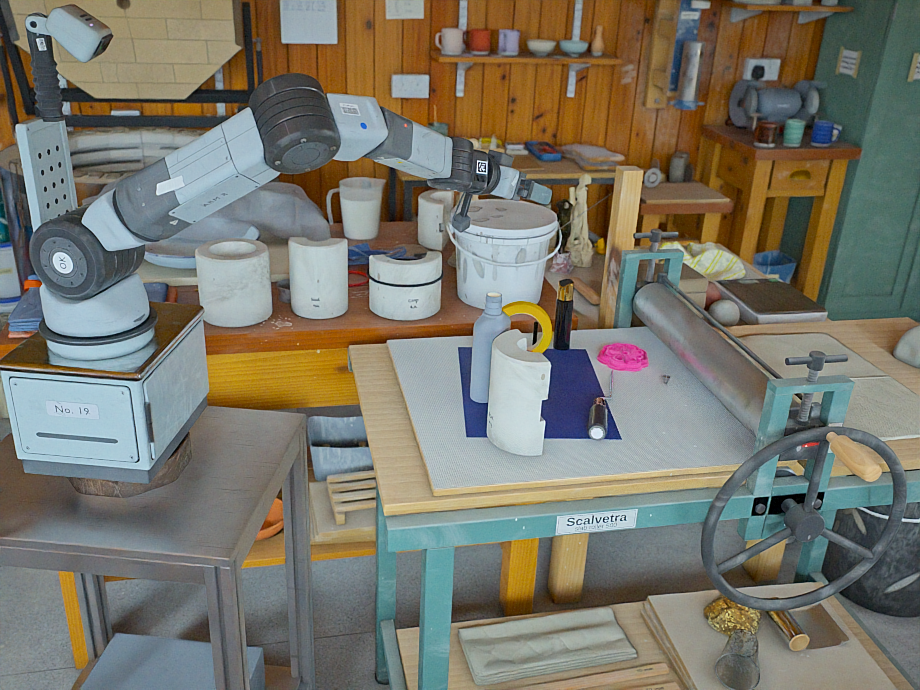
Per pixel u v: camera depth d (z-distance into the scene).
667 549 2.527
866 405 1.526
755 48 3.843
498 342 1.297
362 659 2.102
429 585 1.245
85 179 2.658
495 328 1.400
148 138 3.266
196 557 1.250
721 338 1.509
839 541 1.299
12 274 3.385
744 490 1.310
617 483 1.280
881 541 1.321
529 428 1.289
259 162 1.132
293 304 1.831
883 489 1.344
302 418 1.608
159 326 1.372
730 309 2.056
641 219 3.609
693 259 2.426
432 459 1.296
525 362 1.246
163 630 2.163
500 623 1.910
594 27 3.663
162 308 1.436
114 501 1.358
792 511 1.276
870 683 1.779
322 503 2.242
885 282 3.962
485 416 1.415
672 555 2.503
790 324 1.844
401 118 1.241
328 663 2.086
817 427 1.268
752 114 3.640
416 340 1.671
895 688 1.770
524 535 1.242
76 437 1.283
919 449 1.403
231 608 1.283
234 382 1.839
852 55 3.671
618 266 1.921
